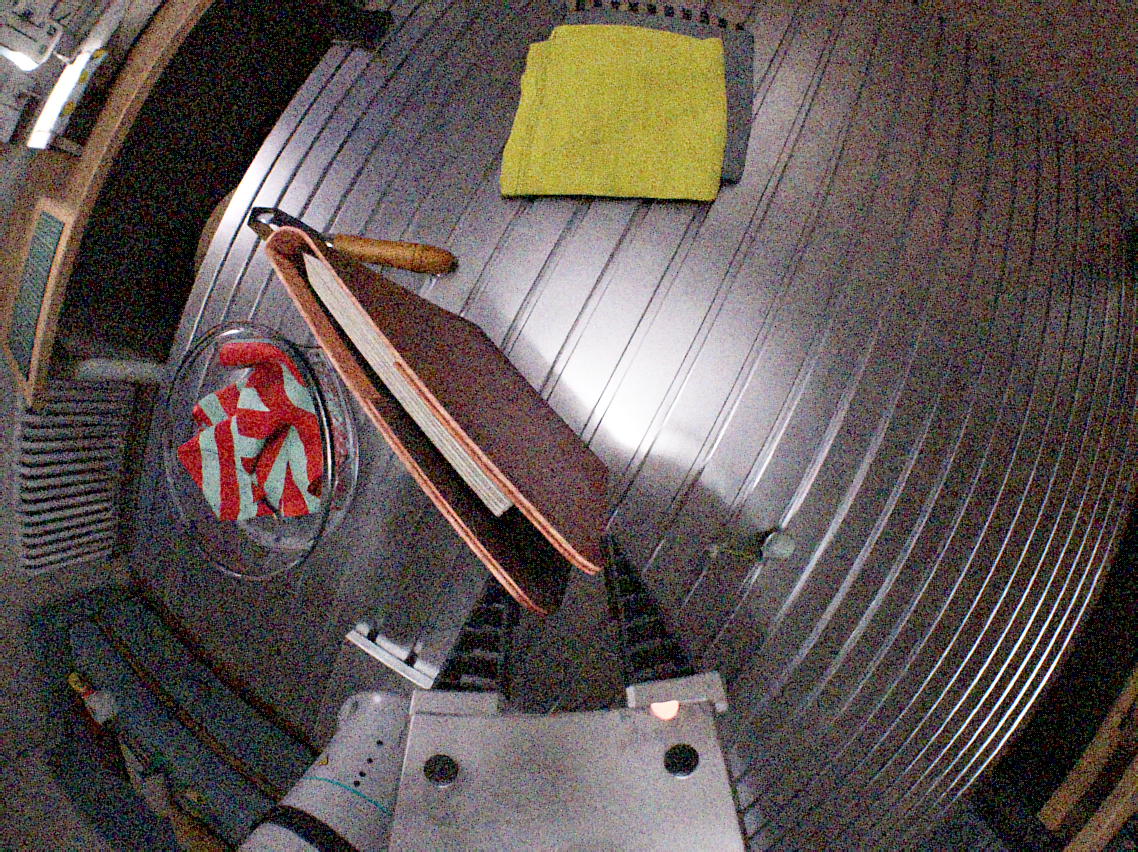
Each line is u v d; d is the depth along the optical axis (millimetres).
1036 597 306
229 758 919
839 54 319
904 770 328
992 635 314
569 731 67
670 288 347
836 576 336
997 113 295
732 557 346
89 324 850
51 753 599
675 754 60
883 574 331
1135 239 256
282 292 383
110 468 1087
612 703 360
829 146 327
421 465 126
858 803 332
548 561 157
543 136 333
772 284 338
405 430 133
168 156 874
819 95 325
